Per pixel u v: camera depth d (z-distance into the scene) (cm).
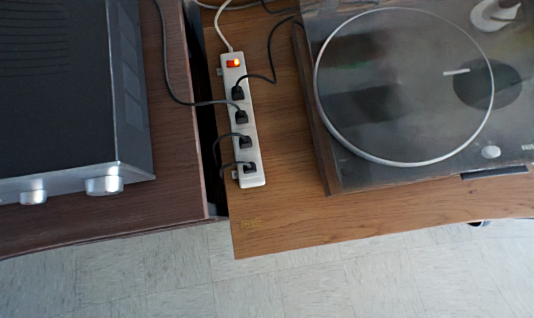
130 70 41.0
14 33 36.0
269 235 54.0
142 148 40.5
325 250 134.9
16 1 36.9
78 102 34.1
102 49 35.6
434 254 134.1
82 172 32.5
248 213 54.9
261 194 55.7
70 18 36.6
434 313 128.9
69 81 34.7
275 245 53.6
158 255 135.3
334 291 131.0
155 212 43.4
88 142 33.0
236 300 130.6
